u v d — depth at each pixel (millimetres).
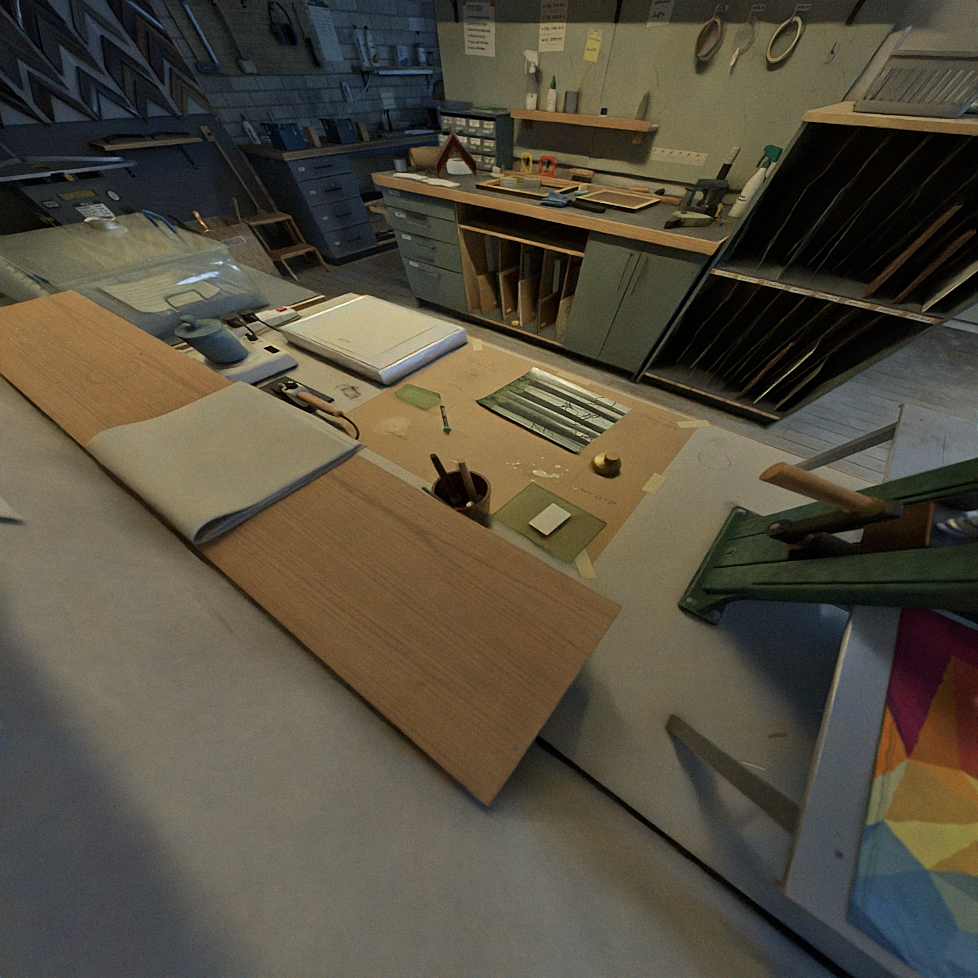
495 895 138
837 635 378
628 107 1380
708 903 231
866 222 1299
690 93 1260
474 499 407
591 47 1295
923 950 149
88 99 1779
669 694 340
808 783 185
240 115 2222
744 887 262
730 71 1170
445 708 200
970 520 200
